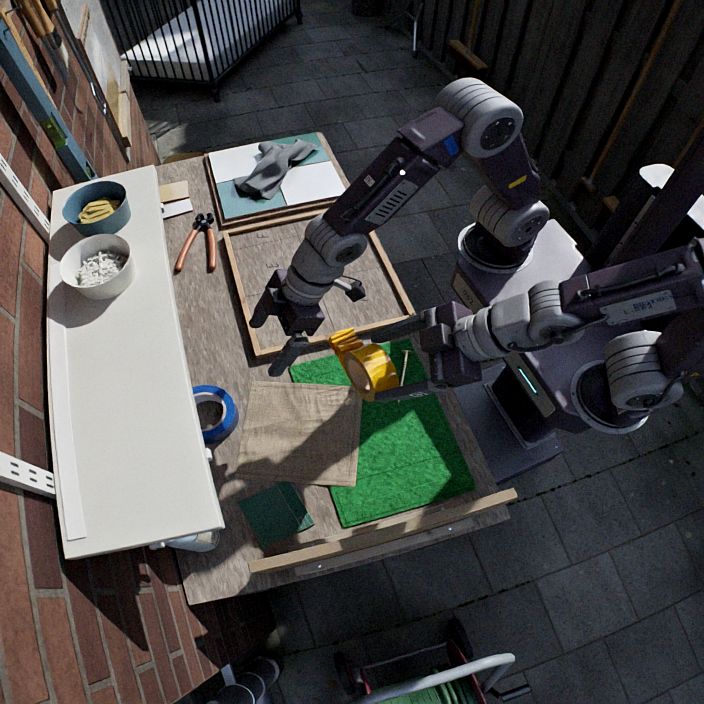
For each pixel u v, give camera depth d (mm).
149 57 2718
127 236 645
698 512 1626
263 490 875
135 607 581
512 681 1372
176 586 765
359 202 607
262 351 991
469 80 558
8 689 292
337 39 3311
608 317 506
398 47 3241
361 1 3402
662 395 623
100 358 551
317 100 2865
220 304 1075
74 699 364
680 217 629
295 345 750
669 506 1644
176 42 2787
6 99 601
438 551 1599
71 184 845
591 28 1701
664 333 621
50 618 392
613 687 1338
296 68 3081
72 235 650
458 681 1079
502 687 1364
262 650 1437
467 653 1315
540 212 788
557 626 1456
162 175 1295
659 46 1401
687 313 560
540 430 1408
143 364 547
